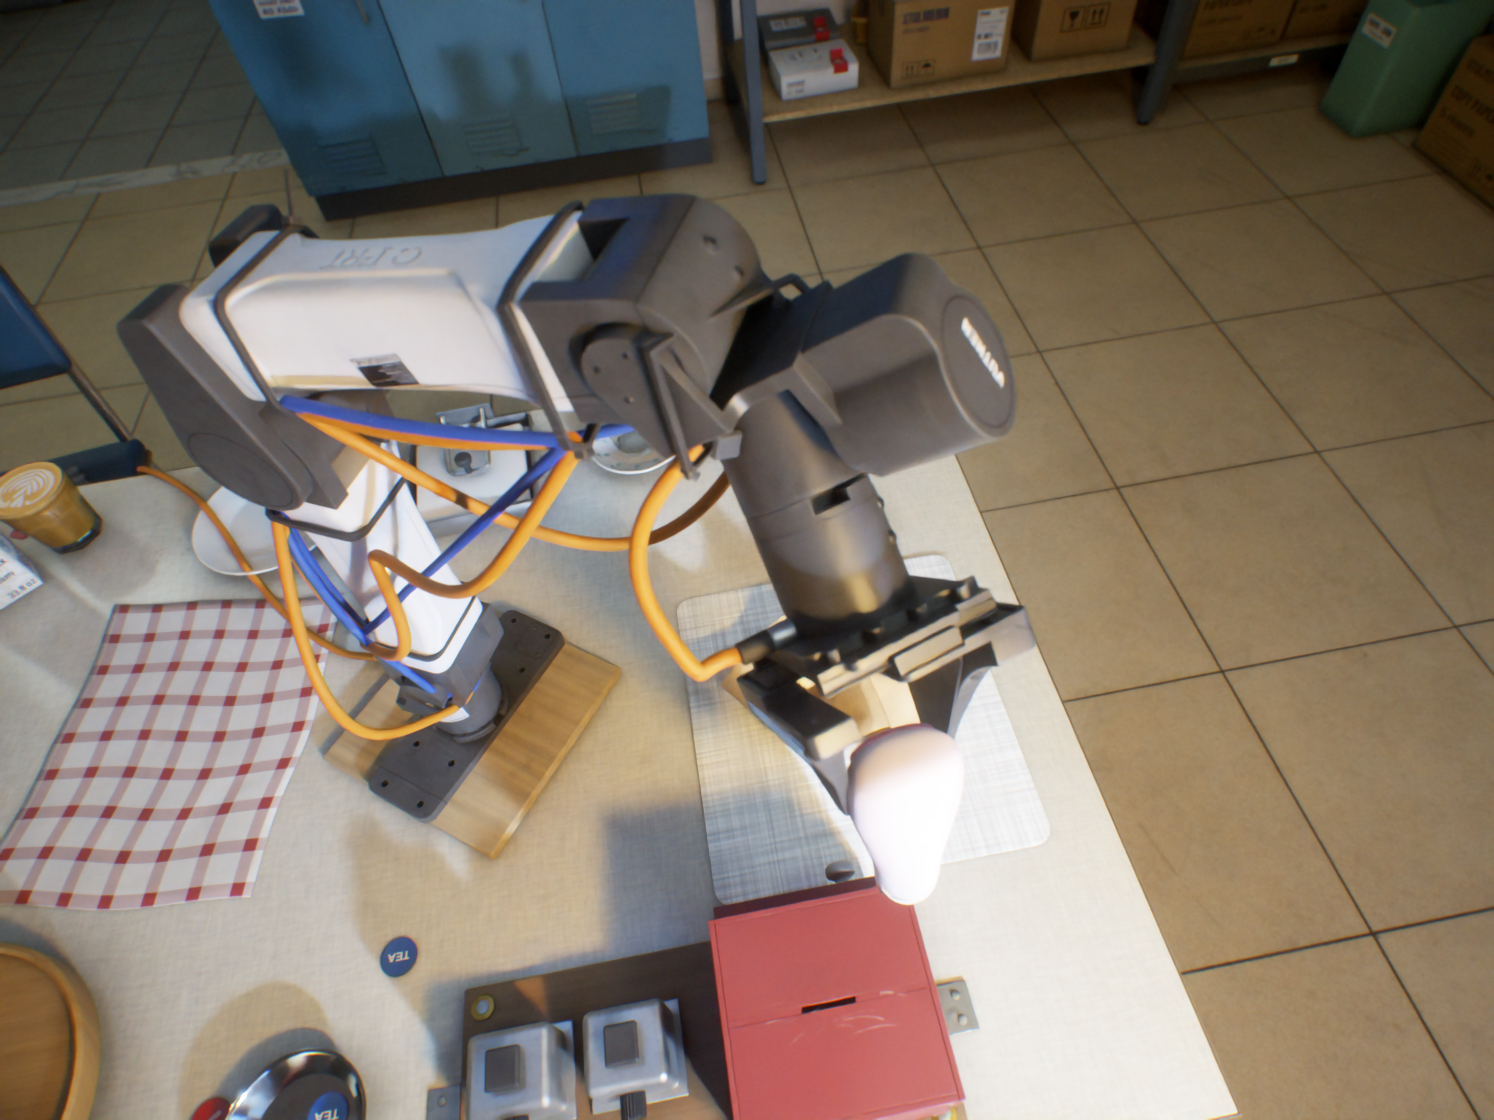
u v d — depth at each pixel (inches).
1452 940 49.92
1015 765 27.89
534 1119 22.42
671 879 26.50
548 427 39.08
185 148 119.90
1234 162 100.51
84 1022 23.93
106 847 28.27
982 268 91.47
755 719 29.49
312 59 90.26
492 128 98.70
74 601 34.73
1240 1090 46.24
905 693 28.28
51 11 155.36
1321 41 106.33
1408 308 83.19
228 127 122.92
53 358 50.56
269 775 29.45
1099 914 25.09
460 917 26.23
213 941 26.27
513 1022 23.95
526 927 25.92
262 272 14.15
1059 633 63.99
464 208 105.57
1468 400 75.43
